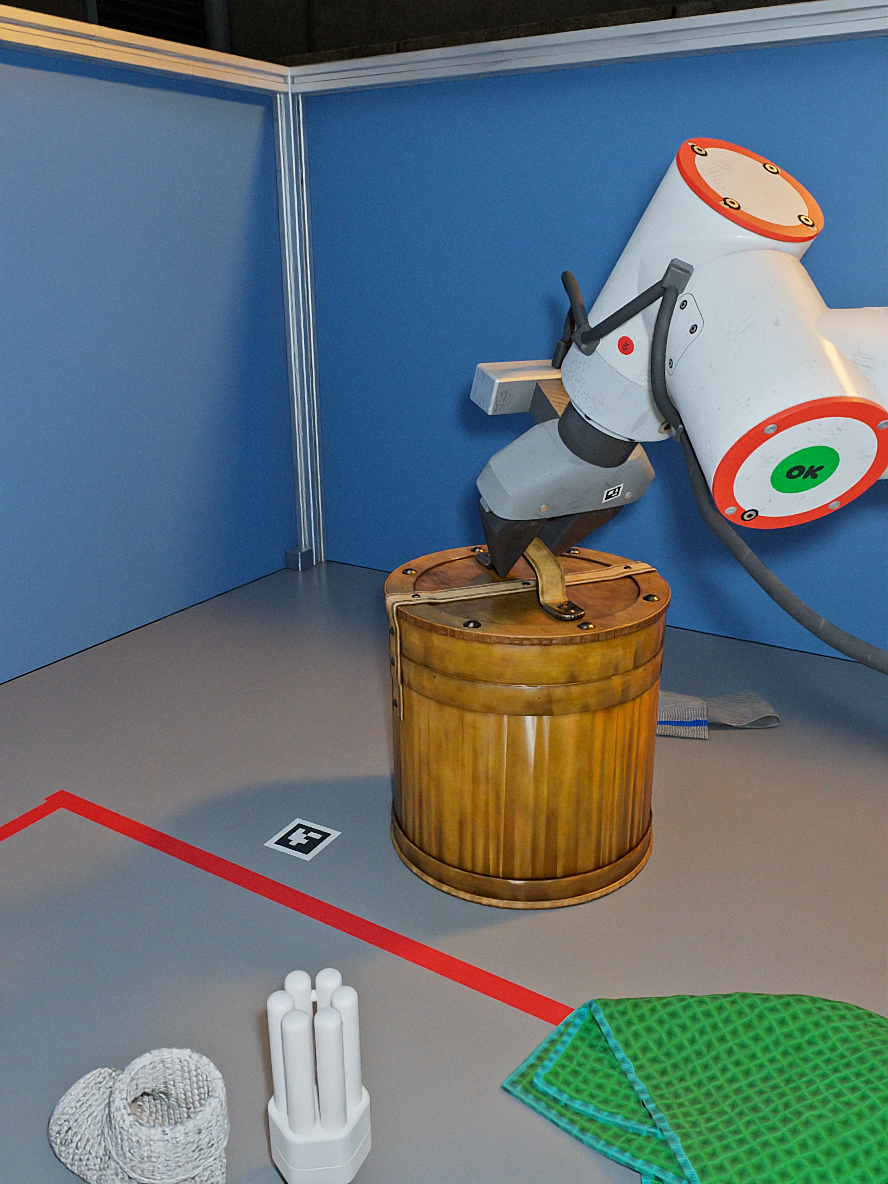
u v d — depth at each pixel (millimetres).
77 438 1048
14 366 971
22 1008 583
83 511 1071
